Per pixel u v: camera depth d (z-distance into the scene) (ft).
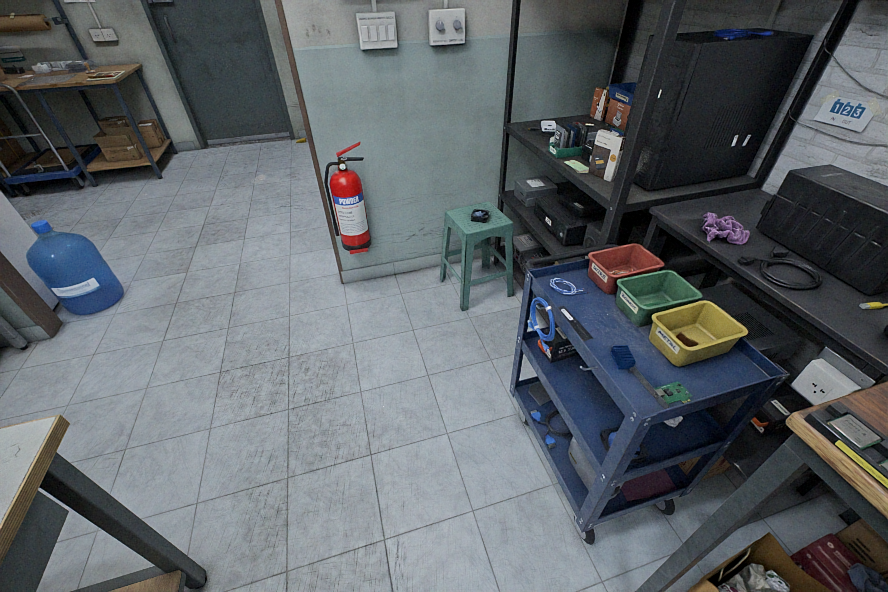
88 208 10.081
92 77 9.832
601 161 4.513
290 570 3.968
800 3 3.864
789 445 1.830
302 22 4.973
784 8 4.001
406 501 4.461
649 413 2.745
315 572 3.951
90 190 10.906
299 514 4.372
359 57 5.378
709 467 3.702
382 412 5.353
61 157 11.213
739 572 3.436
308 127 5.709
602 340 3.280
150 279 7.731
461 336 6.423
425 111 6.057
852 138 3.528
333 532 4.228
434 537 4.177
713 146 4.168
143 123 11.848
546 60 6.109
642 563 3.968
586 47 6.161
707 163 4.291
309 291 7.371
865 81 3.370
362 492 4.544
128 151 11.119
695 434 3.565
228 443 5.038
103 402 5.545
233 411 5.401
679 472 4.121
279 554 4.077
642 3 5.650
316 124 5.733
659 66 3.275
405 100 5.879
